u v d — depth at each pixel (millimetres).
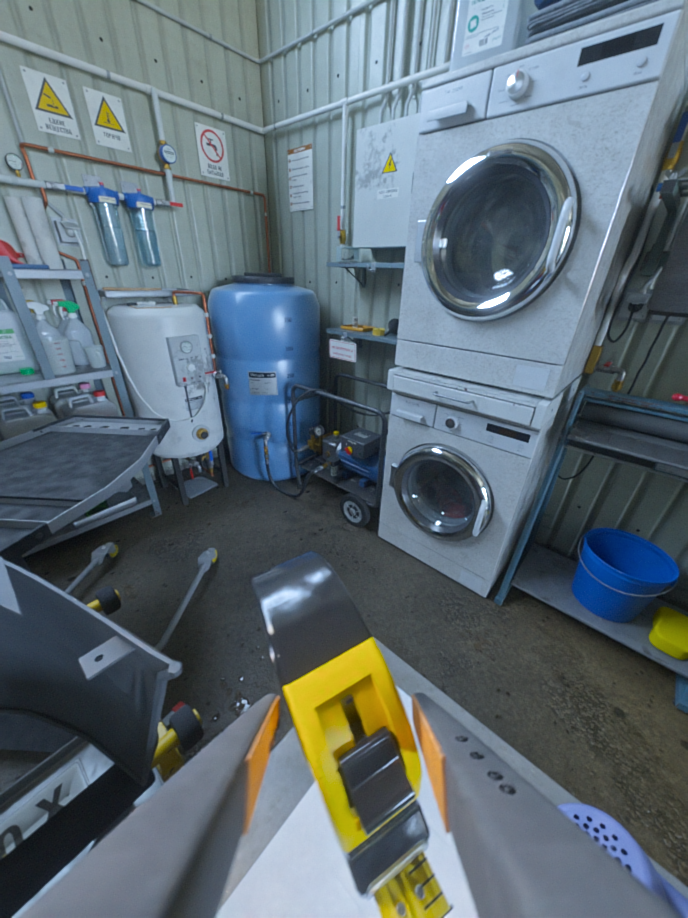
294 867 275
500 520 1337
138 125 1643
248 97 1959
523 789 79
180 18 1635
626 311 1242
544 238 927
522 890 56
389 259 1831
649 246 1184
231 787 83
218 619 1408
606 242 882
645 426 1106
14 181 1360
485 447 1274
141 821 71
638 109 761
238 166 2041
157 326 1587
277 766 331
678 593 1482
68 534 1664
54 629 396
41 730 963
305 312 1930
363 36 1543
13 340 1430
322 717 113
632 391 1349
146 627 1367
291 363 1995
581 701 1175
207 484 2259
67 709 474
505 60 874
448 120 997
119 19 1482
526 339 1062
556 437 1477
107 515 1773
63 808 412
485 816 72
